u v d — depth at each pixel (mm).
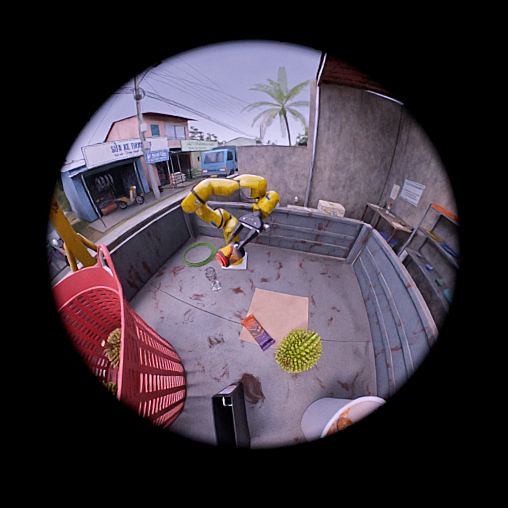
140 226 1099
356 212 2909
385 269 511
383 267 531
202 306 684
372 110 1304
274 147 2609
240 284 818
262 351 494
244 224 564
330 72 973
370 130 1611
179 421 200
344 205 2929
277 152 2668
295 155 2596
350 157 2182
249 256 1032
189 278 847
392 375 212
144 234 733
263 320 621
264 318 630
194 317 624
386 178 2076
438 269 804
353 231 810
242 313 659
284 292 763
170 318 601
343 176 2512
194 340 521
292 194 3230
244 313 659
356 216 2971
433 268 877
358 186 2504
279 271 902
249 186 513
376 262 603
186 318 614
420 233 1220
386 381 221
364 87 1000
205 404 285
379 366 305
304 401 291
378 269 567
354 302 652
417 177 1170
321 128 2017
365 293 646
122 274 587
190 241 1208
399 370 199
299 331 454
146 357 207
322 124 1951
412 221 1411
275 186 3230
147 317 579
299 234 973
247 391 346
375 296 538
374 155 1909
